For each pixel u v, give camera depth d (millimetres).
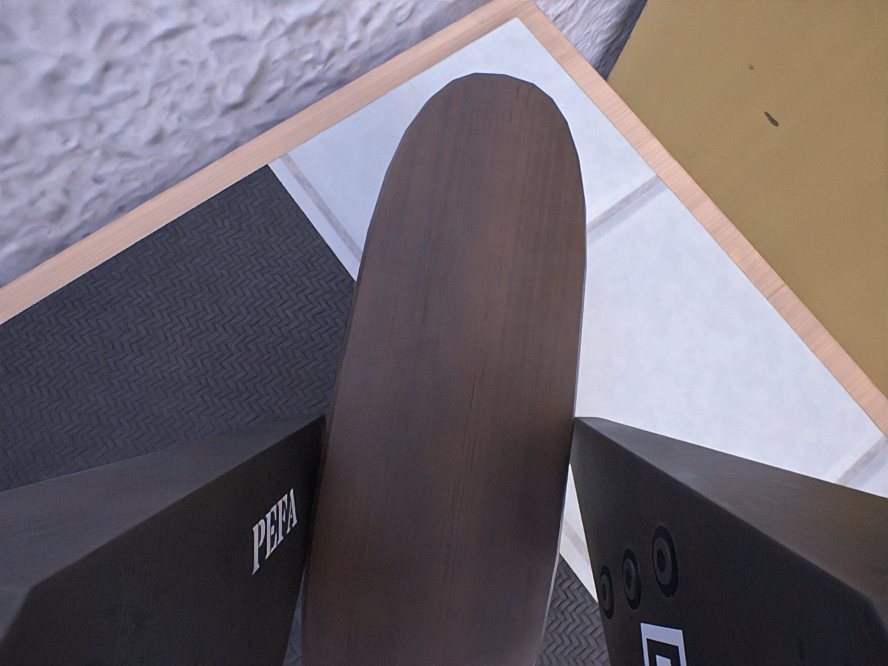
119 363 153
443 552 108
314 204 170
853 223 261
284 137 181
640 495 82
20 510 54
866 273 270
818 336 179
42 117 146
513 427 115
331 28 185
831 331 309
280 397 155
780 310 180
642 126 193
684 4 266
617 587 92
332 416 115
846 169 248
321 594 105
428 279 121
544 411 116
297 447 104
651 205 179
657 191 180
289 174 172
